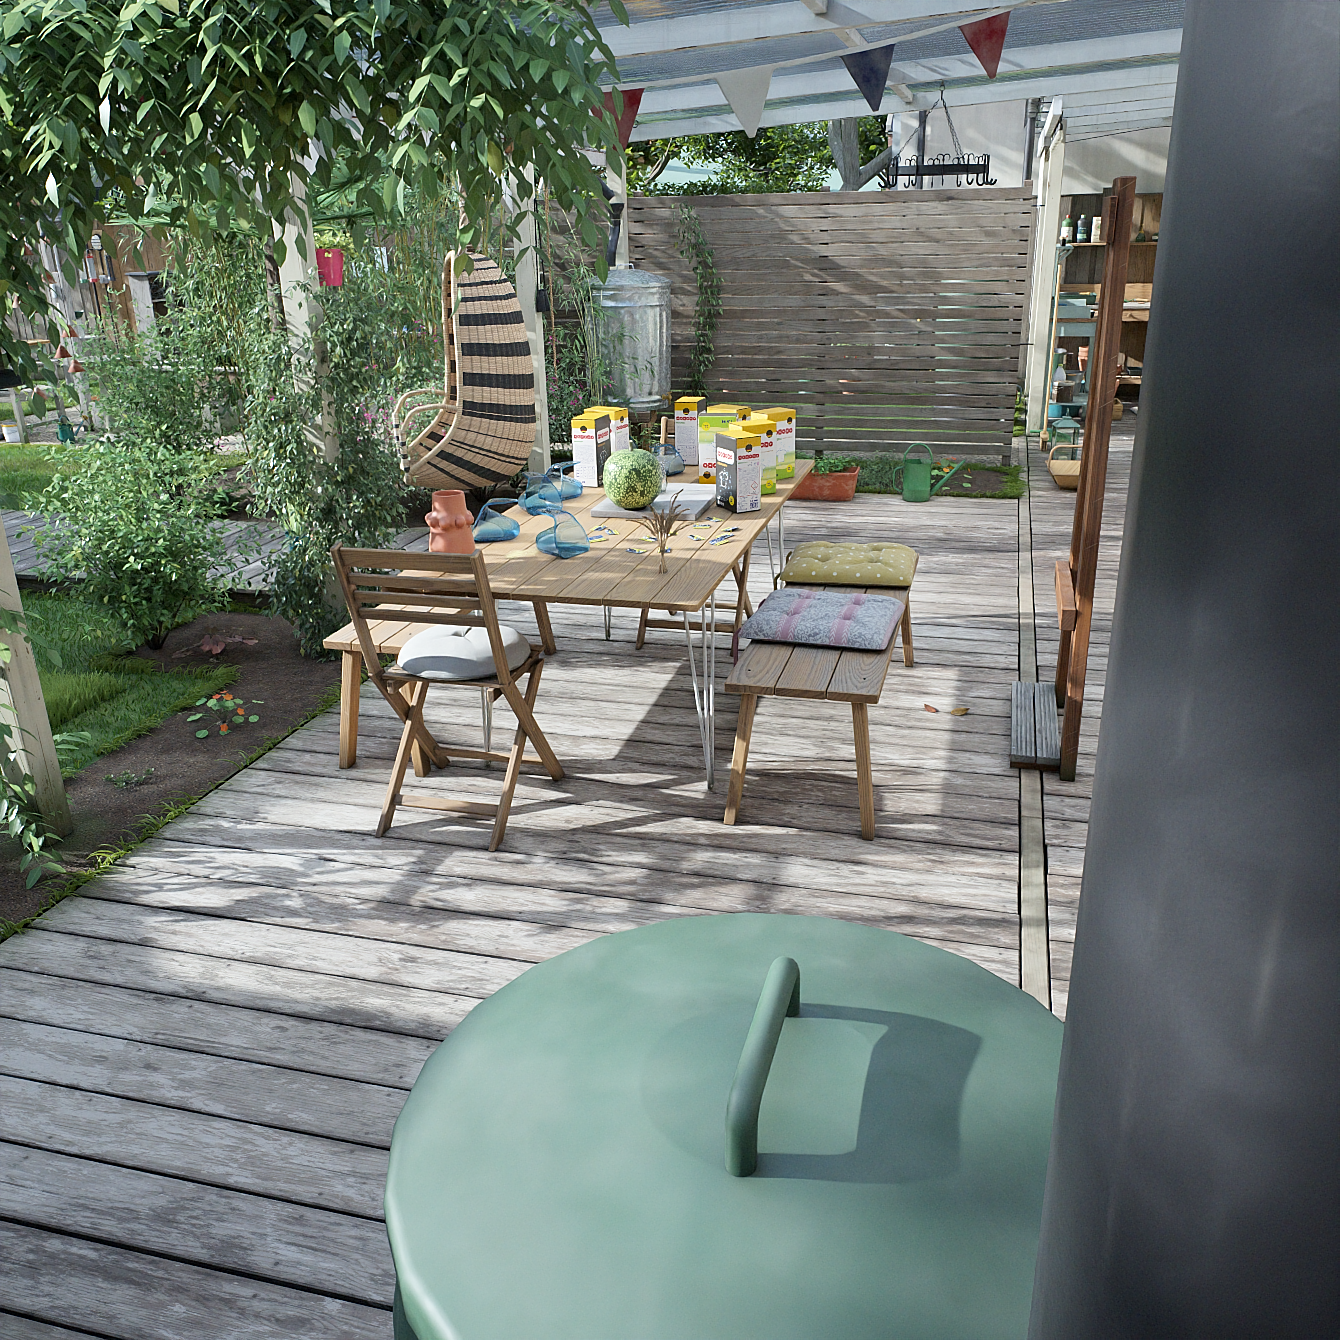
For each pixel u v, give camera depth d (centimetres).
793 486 431.3
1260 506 13.0
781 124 715.2
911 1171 50.8
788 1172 50.4
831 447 838.8
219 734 416.8
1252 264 12.5
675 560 340.5
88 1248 207.3
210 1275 201.4
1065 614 355.1
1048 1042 60.4
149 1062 252.9
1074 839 334.3
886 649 352.8
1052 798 357.9
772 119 715.6
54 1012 269.9
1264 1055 14.6
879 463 808.6
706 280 808.6
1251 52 12.2
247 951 291.1
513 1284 47.1
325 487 455.8
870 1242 47.7
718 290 812.2
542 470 696.0
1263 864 14.0
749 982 63.6
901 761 384.2
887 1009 61.4
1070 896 306.7
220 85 226.2
